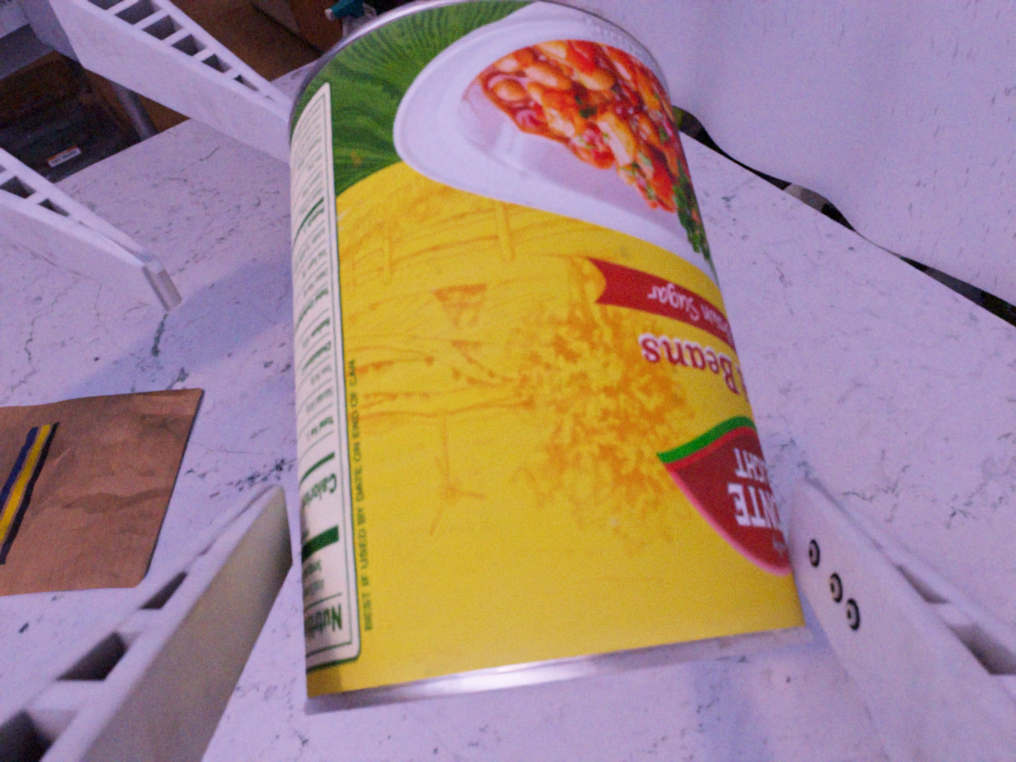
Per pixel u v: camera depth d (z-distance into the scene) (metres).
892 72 0.455
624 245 0.108
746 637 0.091
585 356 0.098
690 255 0.117
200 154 0.715
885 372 0.465
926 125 0.453
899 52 0.444
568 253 0.104
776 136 0.565
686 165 0.134
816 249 0.537
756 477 0.107
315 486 0.108
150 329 0.573
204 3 2.874
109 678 0.069
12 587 0.444
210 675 0.084
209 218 0.650
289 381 0.522
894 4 0.435
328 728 0.376
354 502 0.100
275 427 0.499
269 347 0.545
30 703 0.066
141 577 0.437
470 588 0.089
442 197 0.108
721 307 0.121
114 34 0.196
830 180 0.556
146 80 0.203
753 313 0.507
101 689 0.067
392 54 0.120
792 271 0.527
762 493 0.107
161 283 0.152
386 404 0.101
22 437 0.520
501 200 0.106
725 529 0.097
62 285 0.620
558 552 0.089
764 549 0.101
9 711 0.065
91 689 0.068
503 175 0.108
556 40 0.120
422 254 0.105
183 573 0.087
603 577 0.088
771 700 0.358
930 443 0.431
